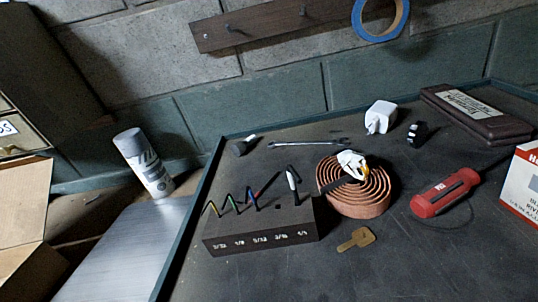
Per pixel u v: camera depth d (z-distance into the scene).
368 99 0.629
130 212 0.581
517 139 0.363
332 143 0.473
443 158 0.378
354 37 0.549
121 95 0.614
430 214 0.285
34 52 0.492
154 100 0.628
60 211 0.704
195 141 0.695
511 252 0.248
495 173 0.333
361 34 0.461
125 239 0.508
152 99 0.626
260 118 0.654
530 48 0.568
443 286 0.235
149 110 0.638
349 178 0.351
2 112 0.447
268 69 0.590
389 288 0.243
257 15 0.499
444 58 0.576
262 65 0.580
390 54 0.570
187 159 0.723
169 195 0.647
